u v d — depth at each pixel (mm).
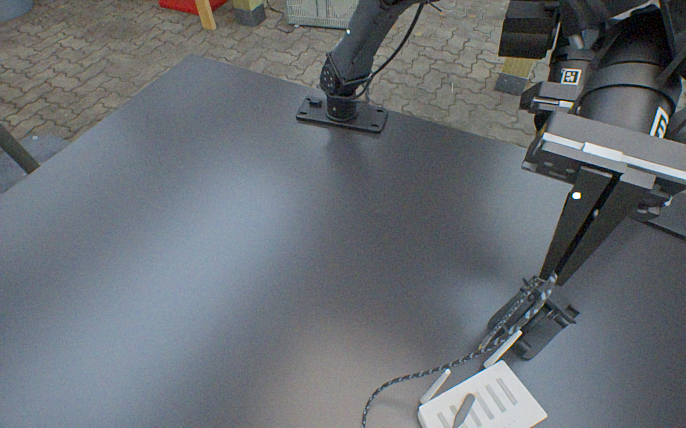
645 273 567
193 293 561
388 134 767
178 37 2533
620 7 253
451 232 619
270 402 469
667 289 551
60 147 1880
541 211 641
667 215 619
